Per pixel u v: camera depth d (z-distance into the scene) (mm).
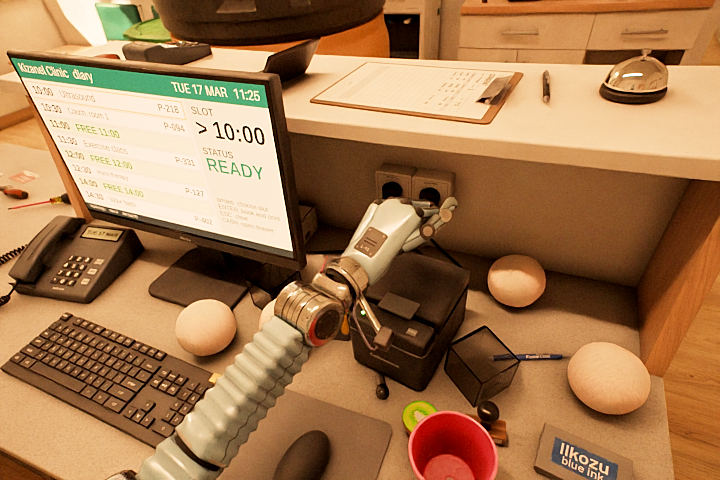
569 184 769
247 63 953
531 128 602
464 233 930
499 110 658
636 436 627
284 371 499
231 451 476
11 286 991
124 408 711
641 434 628
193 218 815
